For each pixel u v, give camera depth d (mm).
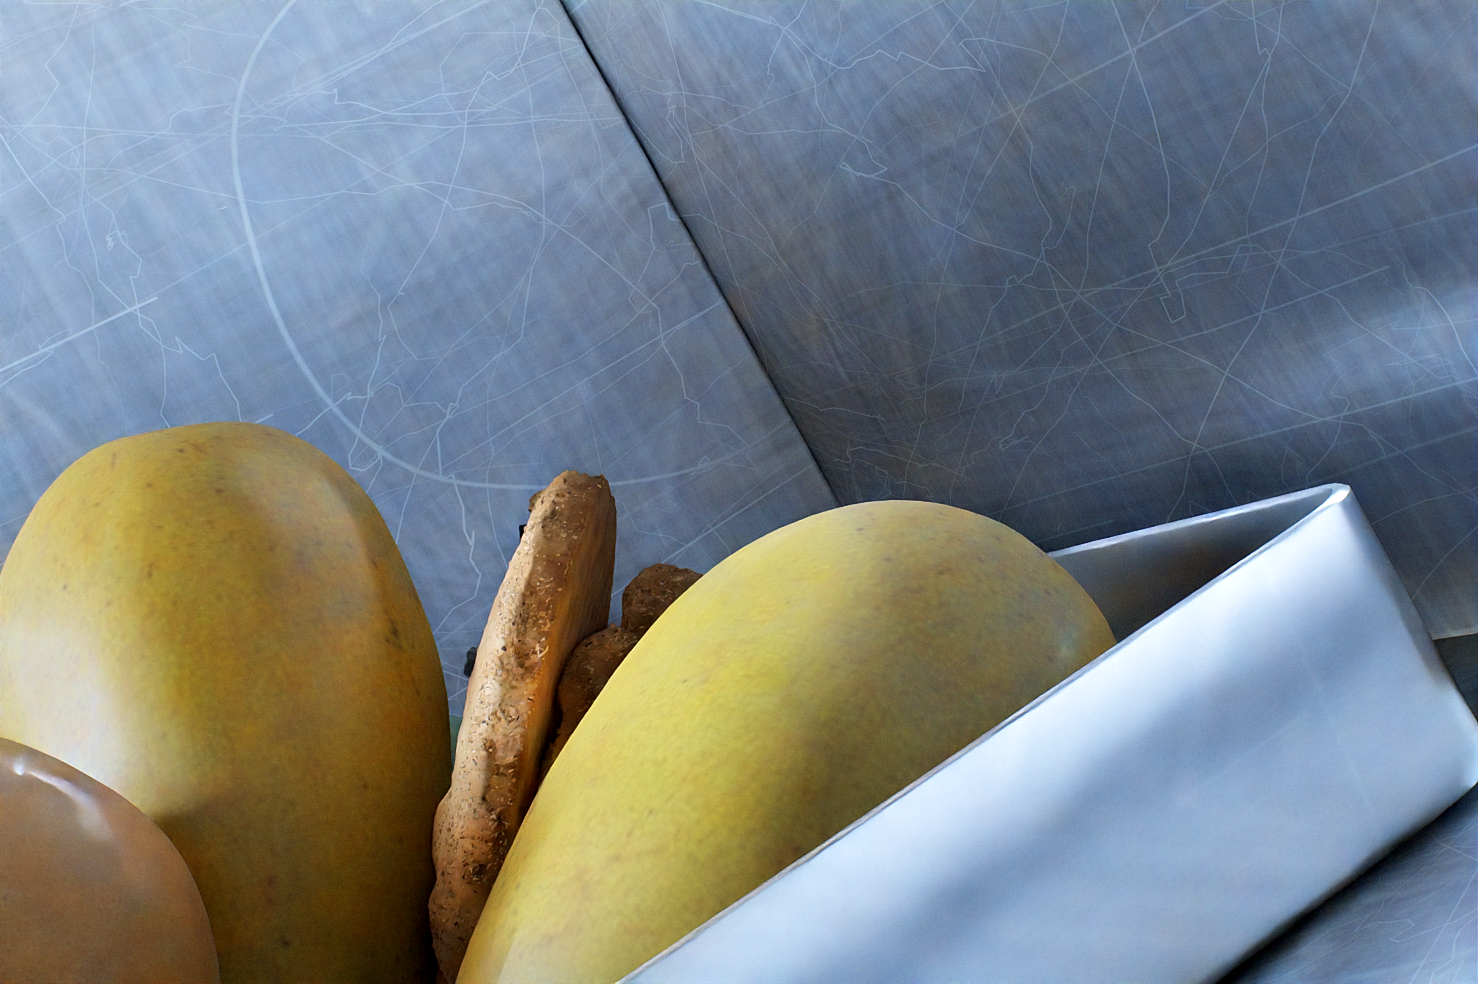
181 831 372
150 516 393
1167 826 331
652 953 314
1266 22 389
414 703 393
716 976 308
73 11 521
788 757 322
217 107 529
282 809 374
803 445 564
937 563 348
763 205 532
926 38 460
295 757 376
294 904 372
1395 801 342
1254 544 374
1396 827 343
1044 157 449
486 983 324
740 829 318
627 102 557
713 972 308
